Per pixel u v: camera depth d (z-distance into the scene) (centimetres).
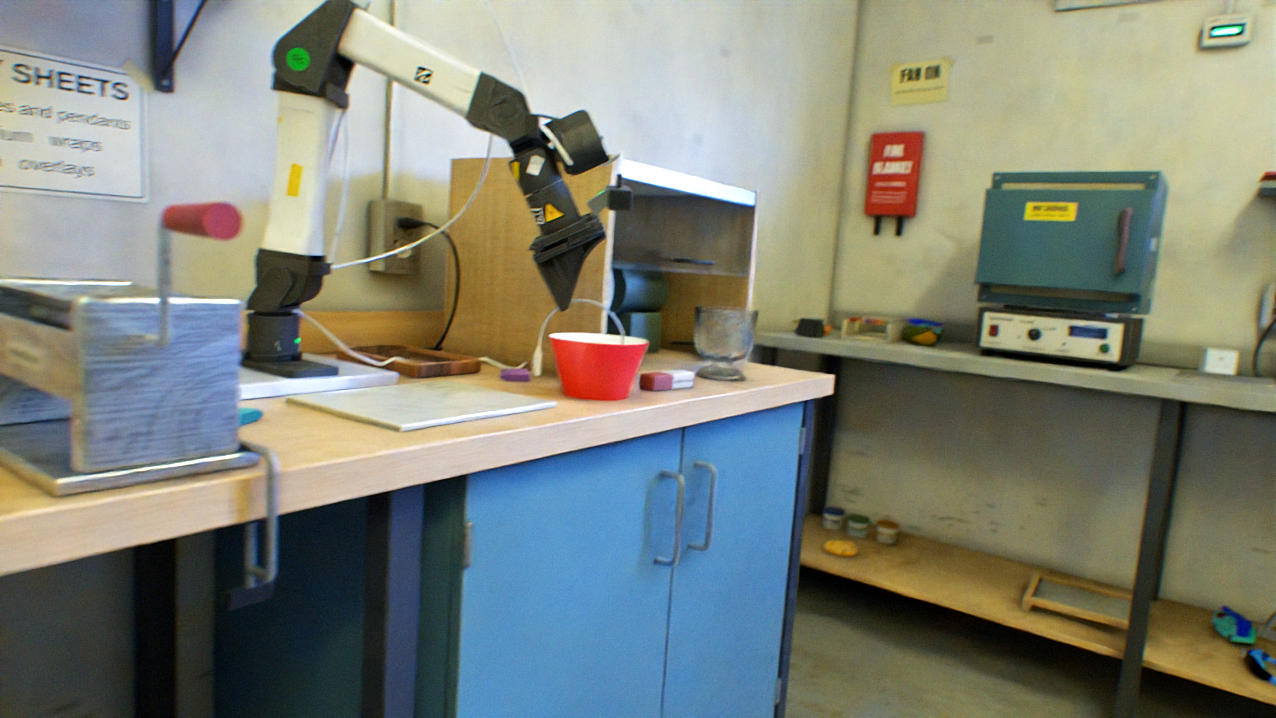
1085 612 218.3
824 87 275.7
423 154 145.6
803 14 256.6
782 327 272.9
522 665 96.1
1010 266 217.1
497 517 89.4
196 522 59.4
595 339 117.1
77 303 53.6
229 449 62.8
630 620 113.8
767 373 150.3
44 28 98.2
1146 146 241.4
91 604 110.6
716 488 129.2
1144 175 203.2
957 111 272.7
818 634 247.3
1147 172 202.8
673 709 127.0
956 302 276.2
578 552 102.1
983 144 268.4
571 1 171.2
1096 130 248.9
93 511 53.8
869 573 246.4
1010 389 267.5
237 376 62.6
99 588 111.2
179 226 51.2
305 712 106.0
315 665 104.0
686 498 122.0
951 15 272.2
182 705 122.6
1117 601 231.0
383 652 79.1
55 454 59.5
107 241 106.6
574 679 104.8
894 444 291.6
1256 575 231.3
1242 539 232.8
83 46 101.7
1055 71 254.7
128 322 55.8
